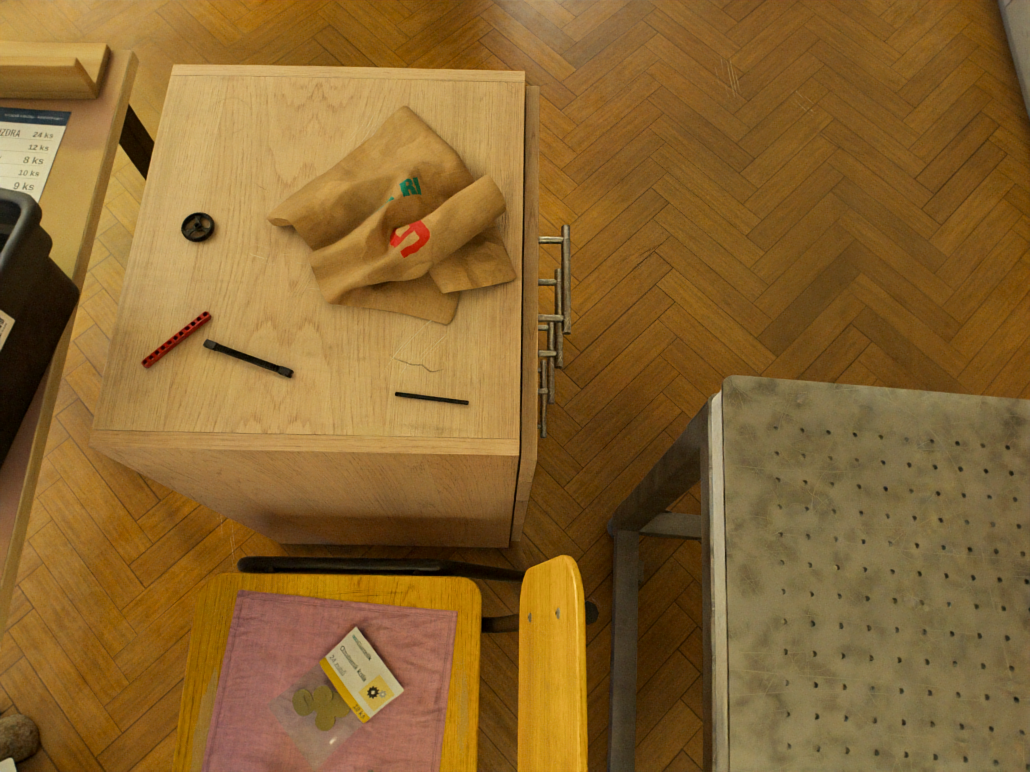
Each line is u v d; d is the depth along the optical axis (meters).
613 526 1.389
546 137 1.768
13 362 0.727
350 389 0.782
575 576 0.620
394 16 1.891
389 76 0.924
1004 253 1.674
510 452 0.760
